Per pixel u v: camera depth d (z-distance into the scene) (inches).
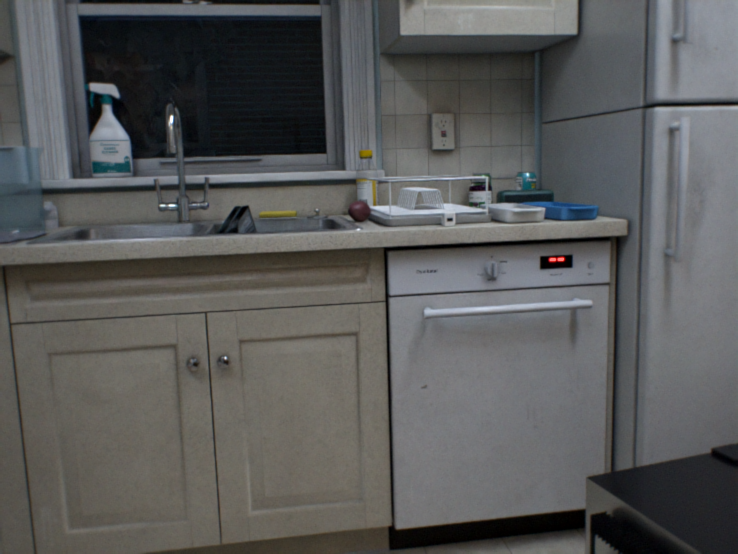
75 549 69.93
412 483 74.06
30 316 66.00
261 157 91.39
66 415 68.03
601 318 74.74
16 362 66.40
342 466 73.17
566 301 71.67
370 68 89.17
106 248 64.11
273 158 92.16
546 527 81.11
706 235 69.39
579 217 72.64
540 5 79.57
